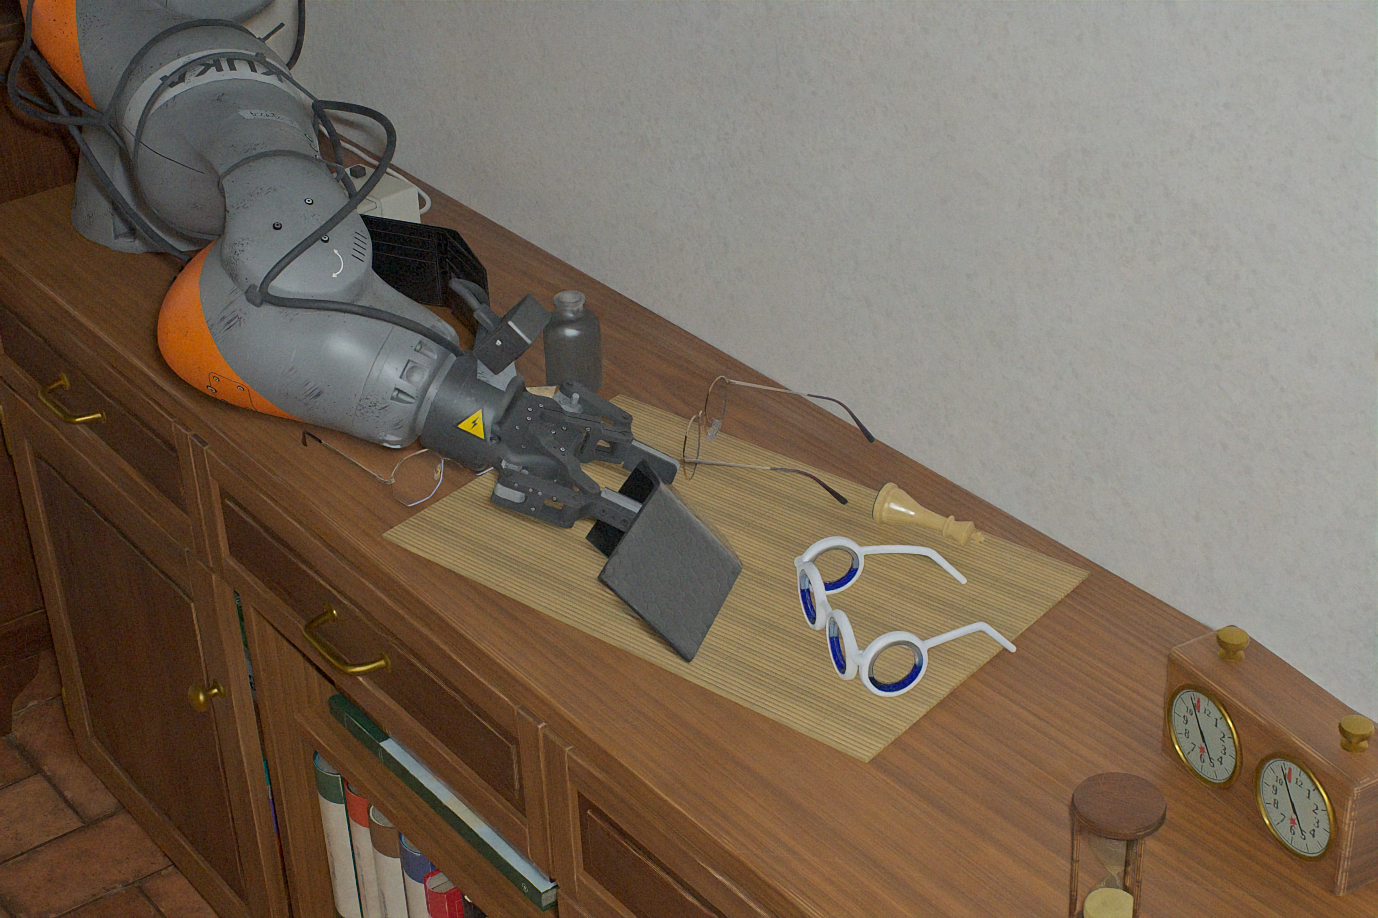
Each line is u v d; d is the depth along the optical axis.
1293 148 1.420
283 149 1.568
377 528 1.789
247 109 1.615
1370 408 1.441
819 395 1.936
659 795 1.494
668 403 1.947
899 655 1.606
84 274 2.221
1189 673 1.438
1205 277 1.520
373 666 1.802
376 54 2.388
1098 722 1.536
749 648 1.621
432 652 1.719
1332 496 1.494
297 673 2.149
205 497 2.019
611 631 1.646
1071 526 1.723
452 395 1.542
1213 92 1.458
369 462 1.880
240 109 1.614
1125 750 1.508
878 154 1.759
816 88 1.795
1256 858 1.410
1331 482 1.490
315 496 1.836
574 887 1.653
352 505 1.821
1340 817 1.342
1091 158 1.570
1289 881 1.390
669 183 2.014
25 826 2.745
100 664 2.496
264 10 2.575
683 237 2.026
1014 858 1.419
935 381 1.798
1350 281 1.419
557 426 1.577
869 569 1.704
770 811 1.468
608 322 2.085
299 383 1.536
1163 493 1.626
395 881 2.124
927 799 1.472
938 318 1.768
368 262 1.533
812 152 1.828
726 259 1.981
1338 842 1.351
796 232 1.883
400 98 2.378
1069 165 1.590
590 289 2.147
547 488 1.520
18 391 2.383
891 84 1.718
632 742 1.537
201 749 2.297
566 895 1.677
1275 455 1.523
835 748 1.522
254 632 2.100
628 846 1.565
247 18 1.815
